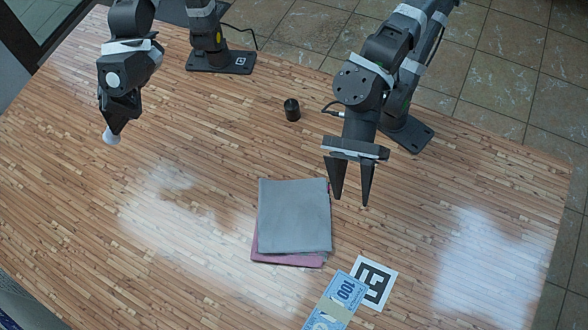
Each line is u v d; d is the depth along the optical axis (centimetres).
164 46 118.7
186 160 99.9
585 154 170.3
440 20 79.0
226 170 97.3
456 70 198.8
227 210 92.7
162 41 119.8
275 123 101.7
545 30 204.9
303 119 101.3
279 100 104.7
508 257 80.3
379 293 80.6
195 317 82.6
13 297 116.6
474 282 79.1
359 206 89.5
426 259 82.5
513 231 82.6
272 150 98.3
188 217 93.0
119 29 68.1
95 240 93.0
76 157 104.5
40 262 91.9
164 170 99.4
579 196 162.1
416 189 89.7
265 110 103.8
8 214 99.2
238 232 90.0
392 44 67.3
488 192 87.2
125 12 66.4
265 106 104.3
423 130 94.9
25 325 98.3
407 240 84.8
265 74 109.1
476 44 205.0
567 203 161.6
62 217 96.8
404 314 78.2
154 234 92.0
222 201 93.8
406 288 80.4
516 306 75.7
